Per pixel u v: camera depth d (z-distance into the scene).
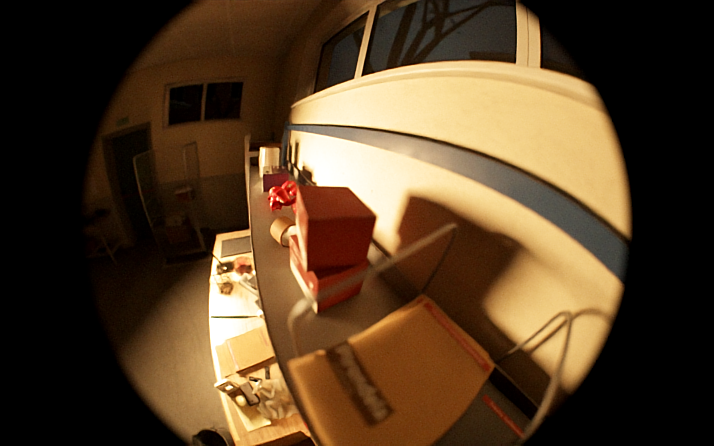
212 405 0.612
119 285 0.882
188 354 0.899
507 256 0.212
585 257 0.095
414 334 0.210
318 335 0.287
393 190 0.422
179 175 1.810
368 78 0.377
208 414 0.518
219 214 2.538
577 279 0.104
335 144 0.645
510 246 0.208
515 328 0.188
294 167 1.140
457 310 0.298
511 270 0.206
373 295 0.400
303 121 0.968
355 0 0.400
